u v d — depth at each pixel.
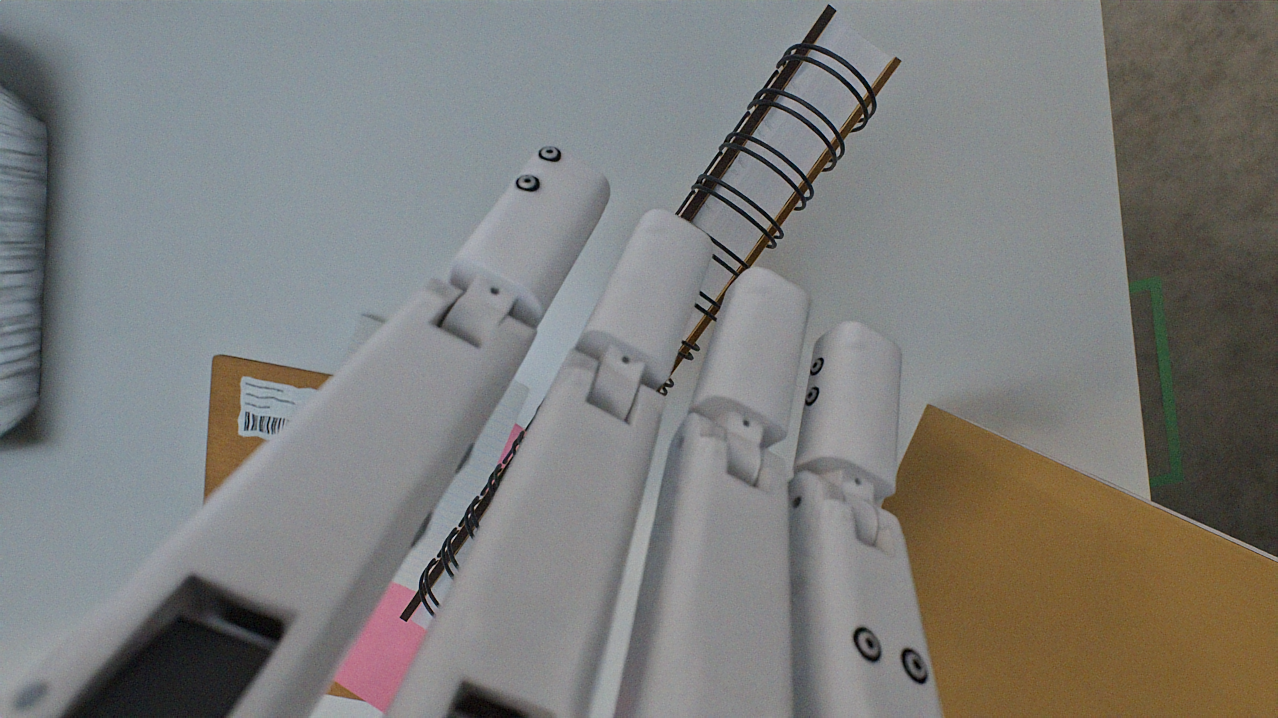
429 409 0.051
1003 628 0.280
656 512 0.068
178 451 0.443
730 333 0.080
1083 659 0.235
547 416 0.058
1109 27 1.095
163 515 0.452
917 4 0.375
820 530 0.068
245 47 0.393
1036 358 0.409
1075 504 0.264
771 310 0.083
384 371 0.052
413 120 0.397
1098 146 0.385
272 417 0.432
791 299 0.086
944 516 0.353
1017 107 0.383
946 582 0.331
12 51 0.399
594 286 0.412
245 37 0.392
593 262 0.409
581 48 0.386
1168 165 1.130
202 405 0.436
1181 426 1.212
